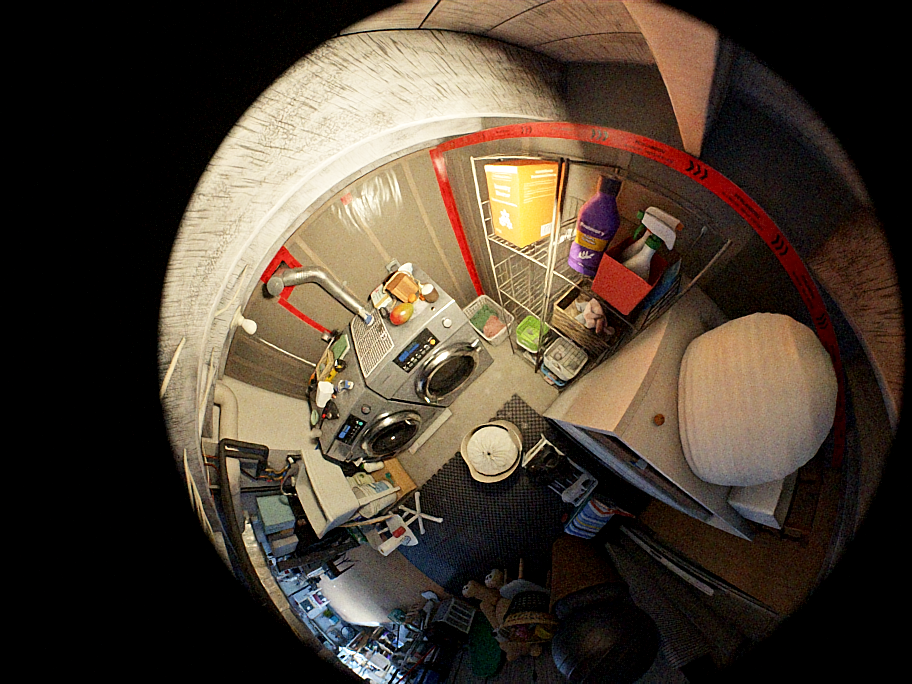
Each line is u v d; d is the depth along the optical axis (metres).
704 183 0.132
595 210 0.268
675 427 0.204
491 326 1.669
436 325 0.774
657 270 0.355
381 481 0.890
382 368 0.635
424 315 0.747
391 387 0.696
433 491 1.118
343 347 0.633
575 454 1.326
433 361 0.839
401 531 0.588
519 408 1.489
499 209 0.406
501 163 0.278
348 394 0.562
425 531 0.891
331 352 0.620
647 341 0.342
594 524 0.843
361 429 0.597
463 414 1.471
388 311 0.752
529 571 0.760
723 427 0.120
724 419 0.121
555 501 1.144
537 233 0.480
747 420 0.087
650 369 0.245
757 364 0.087
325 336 0.630
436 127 0.196
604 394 0.375
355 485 0.663
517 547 0.915
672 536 0.518
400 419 0.836
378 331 0.698
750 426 0.080
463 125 0.245
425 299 0.789
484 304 1.971
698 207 0.192
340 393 0.551
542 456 0.911
